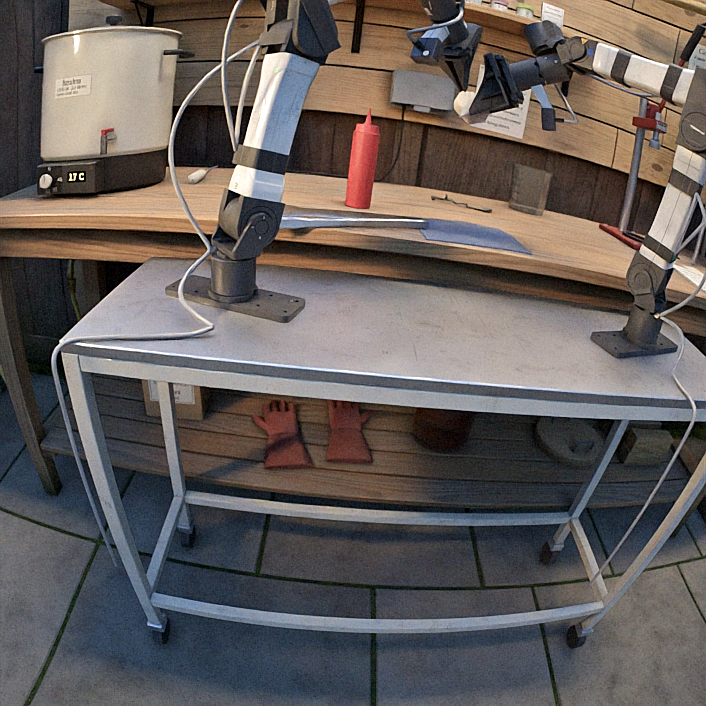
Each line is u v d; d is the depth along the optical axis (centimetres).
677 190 55.3
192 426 126.6
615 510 139.8
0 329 91.7
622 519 135.7
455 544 126.1
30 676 68.9
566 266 77.9
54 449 108.9
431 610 105.5
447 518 108.9
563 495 116.1
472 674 88.0
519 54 115.0
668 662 83.3
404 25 113.3
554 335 68.3
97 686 71.7
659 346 68.0
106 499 63.7
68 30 109.6
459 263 83.9
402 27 114.0
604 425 143.8
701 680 78.3
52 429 114.8
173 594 100.5
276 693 81.0
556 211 143.3
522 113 124.0
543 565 119.2
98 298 141.5
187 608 78.9
